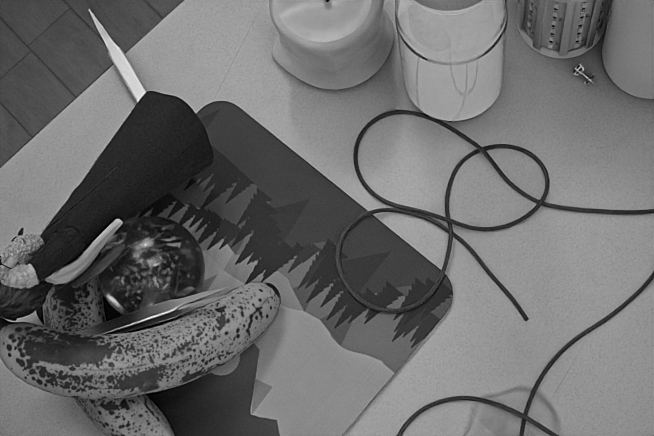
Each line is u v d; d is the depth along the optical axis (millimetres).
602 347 813
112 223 780
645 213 829
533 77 861
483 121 857
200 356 784
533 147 849
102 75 892
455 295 830
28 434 835
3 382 845
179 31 894
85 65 1708
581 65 852
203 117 873
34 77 1711
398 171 854
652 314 815
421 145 857
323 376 823
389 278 834
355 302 832
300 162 859
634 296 816
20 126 1695
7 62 1720
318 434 814
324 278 838
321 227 847
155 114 799
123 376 768
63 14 1729
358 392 818
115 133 825
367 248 840
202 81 883
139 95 878
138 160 792
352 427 816
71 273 768
